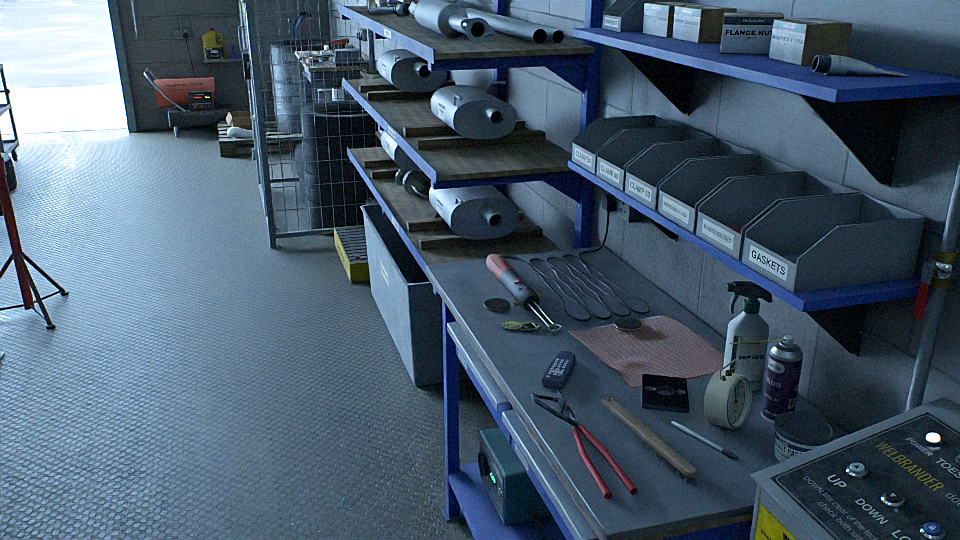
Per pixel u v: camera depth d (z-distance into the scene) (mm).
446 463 2762
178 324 4263
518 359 1963
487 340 2057
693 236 1664
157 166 7270
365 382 3696
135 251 5271
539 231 3066
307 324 4259
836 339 1603
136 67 8425
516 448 1928
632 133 2077
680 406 1739
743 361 1794
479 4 3715
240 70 8716
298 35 8759
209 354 3951
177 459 3151
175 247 5340
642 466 1562
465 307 2244
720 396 1628
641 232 2443
